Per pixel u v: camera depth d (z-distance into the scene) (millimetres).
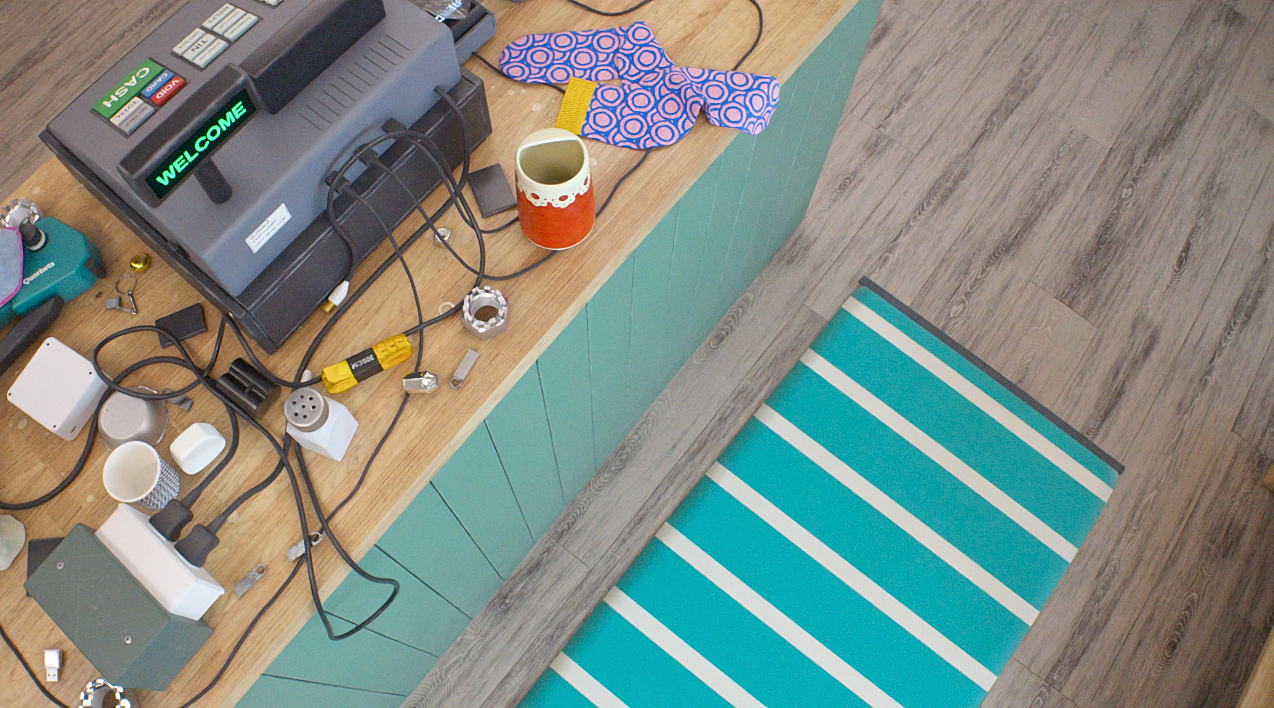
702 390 1958
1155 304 2060
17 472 928
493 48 1144
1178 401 1970
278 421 958
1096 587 1813
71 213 1047
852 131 2212
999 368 1991
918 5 2373
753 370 1977
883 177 2165
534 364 1120
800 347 1999
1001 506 1870
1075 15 2384
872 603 1794
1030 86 2284
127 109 910
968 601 1797
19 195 1056
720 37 1158
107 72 967
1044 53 2328
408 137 923
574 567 1815
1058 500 1877
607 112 1105
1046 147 2214
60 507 915
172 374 974
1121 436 1937
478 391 976
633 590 1796
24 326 956
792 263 2074
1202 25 2396
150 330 982
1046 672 1749
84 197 1056
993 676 1742
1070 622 1787
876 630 1774
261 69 830
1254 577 1821
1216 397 1975
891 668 1747
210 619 879
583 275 1028
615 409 1673
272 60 834
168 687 853
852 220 2119
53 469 930
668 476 1888
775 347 1998
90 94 951
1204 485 1899
